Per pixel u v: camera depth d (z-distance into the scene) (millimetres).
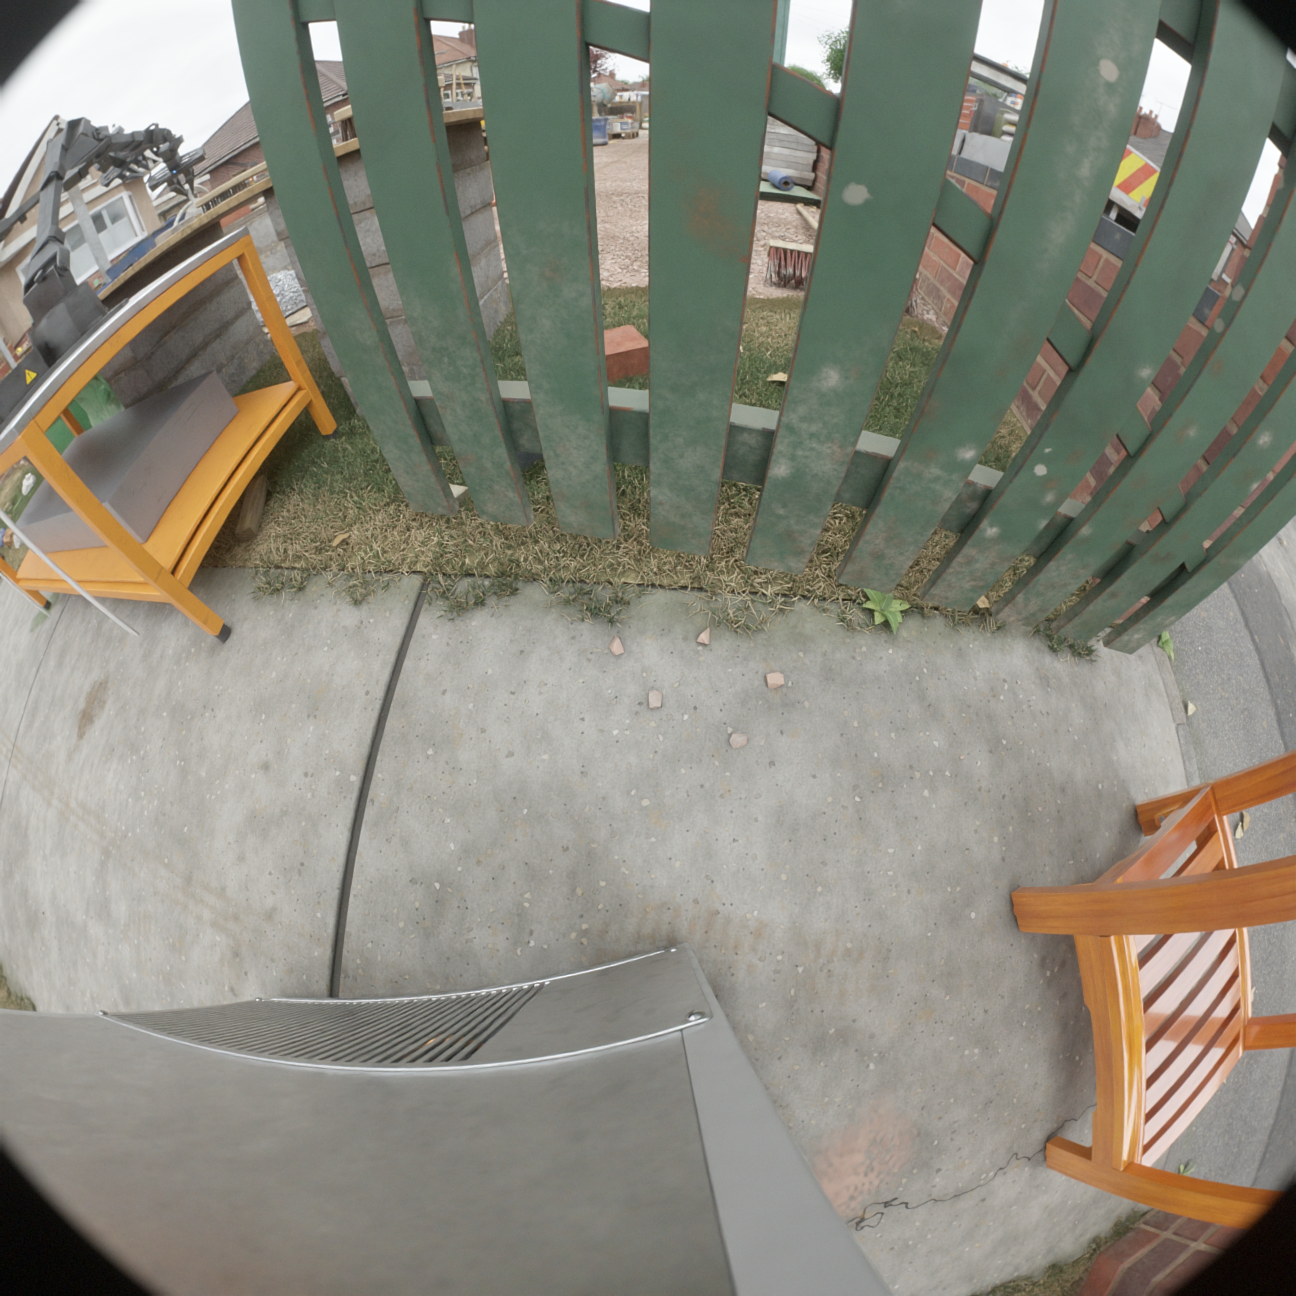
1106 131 82
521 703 496
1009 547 389
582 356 334
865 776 458
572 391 365
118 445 424
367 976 334
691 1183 51
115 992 215
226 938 320
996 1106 243
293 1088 93
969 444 314
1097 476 606
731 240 235
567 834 428
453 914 380
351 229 245
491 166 202
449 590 569
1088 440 264
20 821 280
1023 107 103
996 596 575
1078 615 435
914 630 549
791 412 341
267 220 1255
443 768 456
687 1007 179
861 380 300
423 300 299
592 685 509
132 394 602
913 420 322
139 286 451
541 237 249
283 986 307
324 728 469
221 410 541
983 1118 238
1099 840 394
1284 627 567
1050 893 315
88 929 248
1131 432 243
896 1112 264
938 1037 306
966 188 795
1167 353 173
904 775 457
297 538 621
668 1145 69
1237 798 240
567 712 493
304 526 630
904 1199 194
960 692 505
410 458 471
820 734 483
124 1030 83
